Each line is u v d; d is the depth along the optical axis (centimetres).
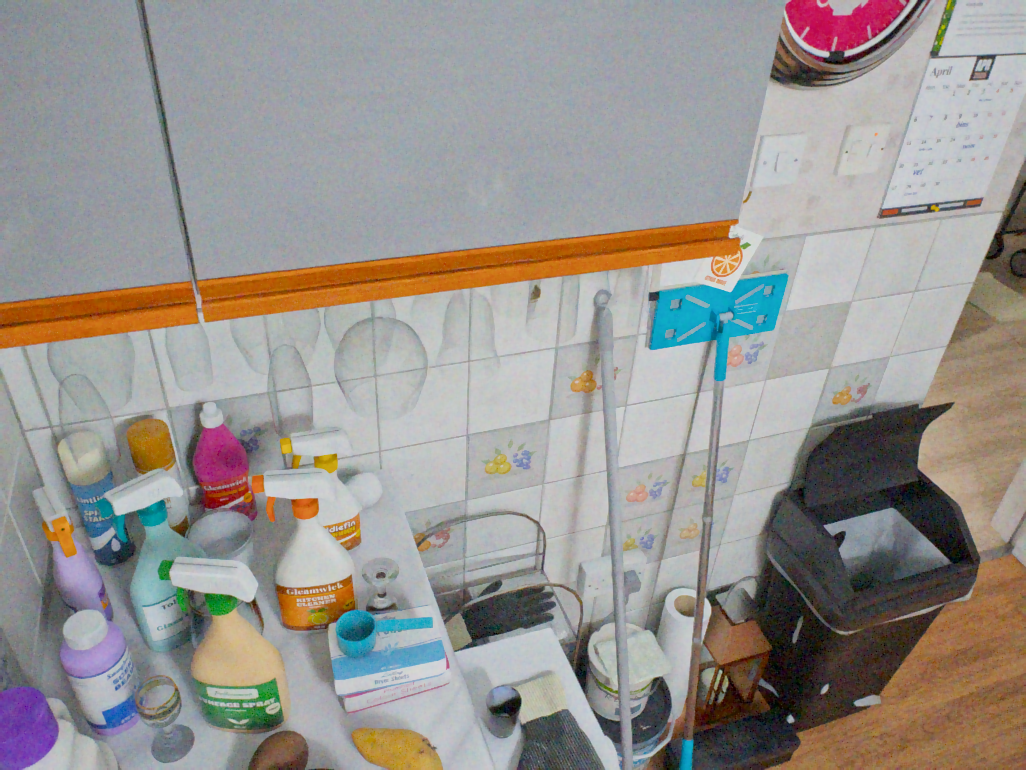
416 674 101.1
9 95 62.7
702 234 94.9
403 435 137.4
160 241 72.9
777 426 170.6
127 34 63.1
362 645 98.8
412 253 82.2
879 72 129.9
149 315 75.1
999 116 143.2
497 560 163.9
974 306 390.7
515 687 110.0
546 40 74.7
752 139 88.5
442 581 161.7
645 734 177.8
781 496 185.4
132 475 123.7
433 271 85.4
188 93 66.9
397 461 140.2
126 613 112.6
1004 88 140.0
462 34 71.8
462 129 76.7
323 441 111.2
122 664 93.4
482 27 72.1
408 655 101.0
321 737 98.9
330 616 109.5
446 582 162.3
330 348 123.1
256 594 116.4
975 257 162.1
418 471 143.2
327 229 77.7
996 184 153.4
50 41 61.6
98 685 91.9
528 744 102.8
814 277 149.8
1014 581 245.9
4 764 68.1
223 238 74.7
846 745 199.0
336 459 114.1
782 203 138.2
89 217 69.7
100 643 91.2
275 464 131.7
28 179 66.4
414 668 100.3
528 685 110.6
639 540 176.3
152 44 64.1
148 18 63.0
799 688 190.6
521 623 150.2
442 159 77.7
